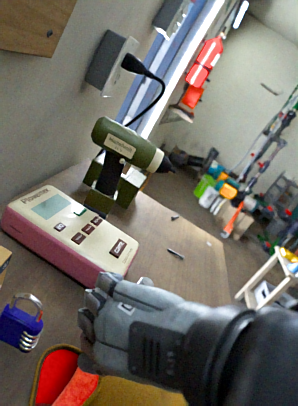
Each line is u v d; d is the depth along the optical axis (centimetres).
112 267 35.7
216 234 307.6
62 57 37.6
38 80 35.5
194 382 12.0
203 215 335.2
